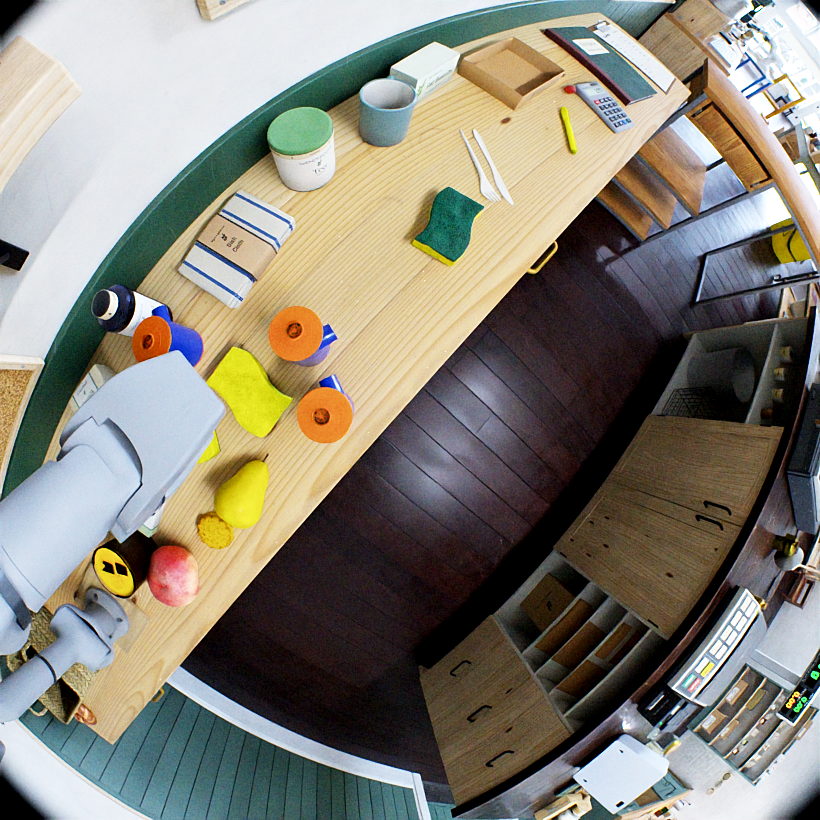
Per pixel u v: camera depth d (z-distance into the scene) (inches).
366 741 56.82
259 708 52.31
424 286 18.51
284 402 16.53
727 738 63.59
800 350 37.18
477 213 17.80
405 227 18.18
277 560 52.54
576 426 60.58
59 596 14.41
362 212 17.73
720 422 41.50
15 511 3.64
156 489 6.84
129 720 15.22
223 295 15.49
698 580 29.18
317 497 18.03
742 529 27.28
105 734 14.24
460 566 57.97
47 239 7.59
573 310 59.60
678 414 60.55
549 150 19.55
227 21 6.28
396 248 18.16
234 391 16.06
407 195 18.10
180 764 26.91
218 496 15.04
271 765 40.54
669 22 27.55
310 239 17.33
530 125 19.25
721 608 24.91
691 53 31.48
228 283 15.49
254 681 52.10
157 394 7.42
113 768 15.68
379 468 54.86
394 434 55.04
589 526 53.29
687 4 20.10
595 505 55.45
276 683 52.93
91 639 11.37
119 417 6.64
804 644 65.09
